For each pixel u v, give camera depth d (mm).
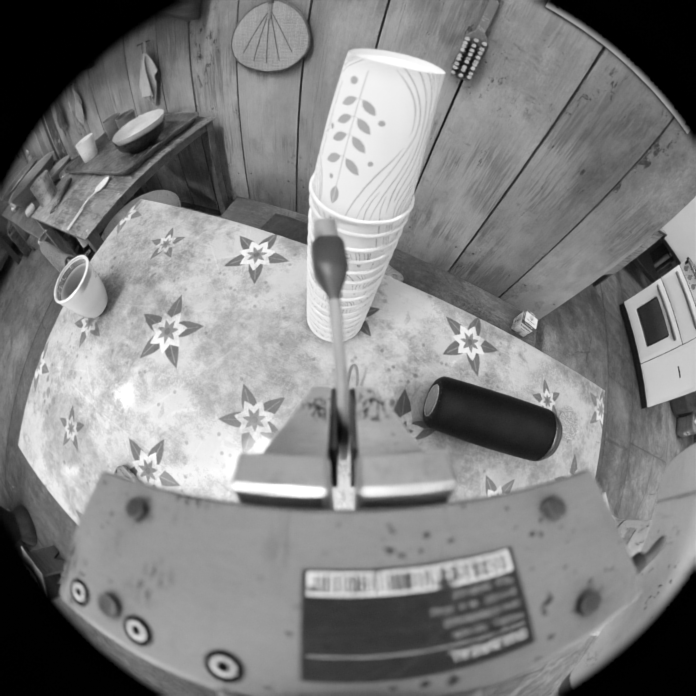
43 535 504
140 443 296
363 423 83
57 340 300
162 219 410
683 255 1252
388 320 415
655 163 249
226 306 380
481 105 401
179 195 978
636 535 353
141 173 446
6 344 749
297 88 476
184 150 723
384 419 85
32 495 571
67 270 258
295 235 790
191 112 514
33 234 486
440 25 245
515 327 813
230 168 791
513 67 279
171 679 389
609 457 1243
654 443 1373
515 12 141
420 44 306
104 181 419
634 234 451
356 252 208
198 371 344
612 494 1165
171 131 509
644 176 302
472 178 592
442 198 688
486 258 818
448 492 60
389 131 118
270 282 403
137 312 351
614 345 1544
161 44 258
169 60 334
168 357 341
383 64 82
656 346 1304
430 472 63
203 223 420
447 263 915
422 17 236
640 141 237
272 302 394
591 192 444
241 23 258
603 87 193
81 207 379
